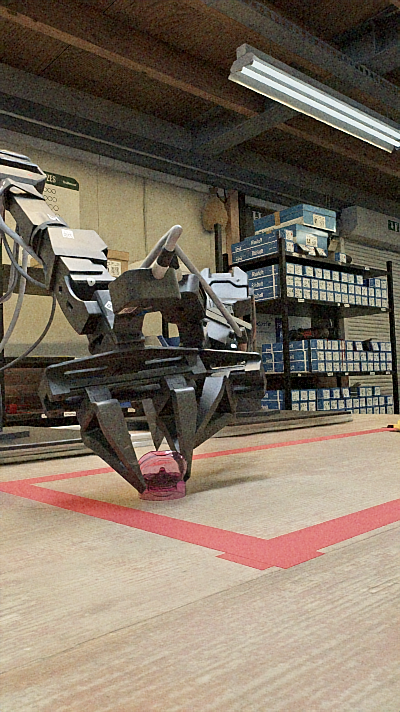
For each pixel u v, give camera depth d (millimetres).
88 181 3721
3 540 373
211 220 4252
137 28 3102
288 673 191
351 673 189
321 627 225
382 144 3753
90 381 477
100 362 486
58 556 333
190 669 196
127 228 3903
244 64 2745
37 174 748
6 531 397
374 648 206
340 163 5142
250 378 581
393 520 390
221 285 1003
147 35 3148
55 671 198
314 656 202
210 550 335
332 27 3153
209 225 4269
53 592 274
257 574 290
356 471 602
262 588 270
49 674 196
